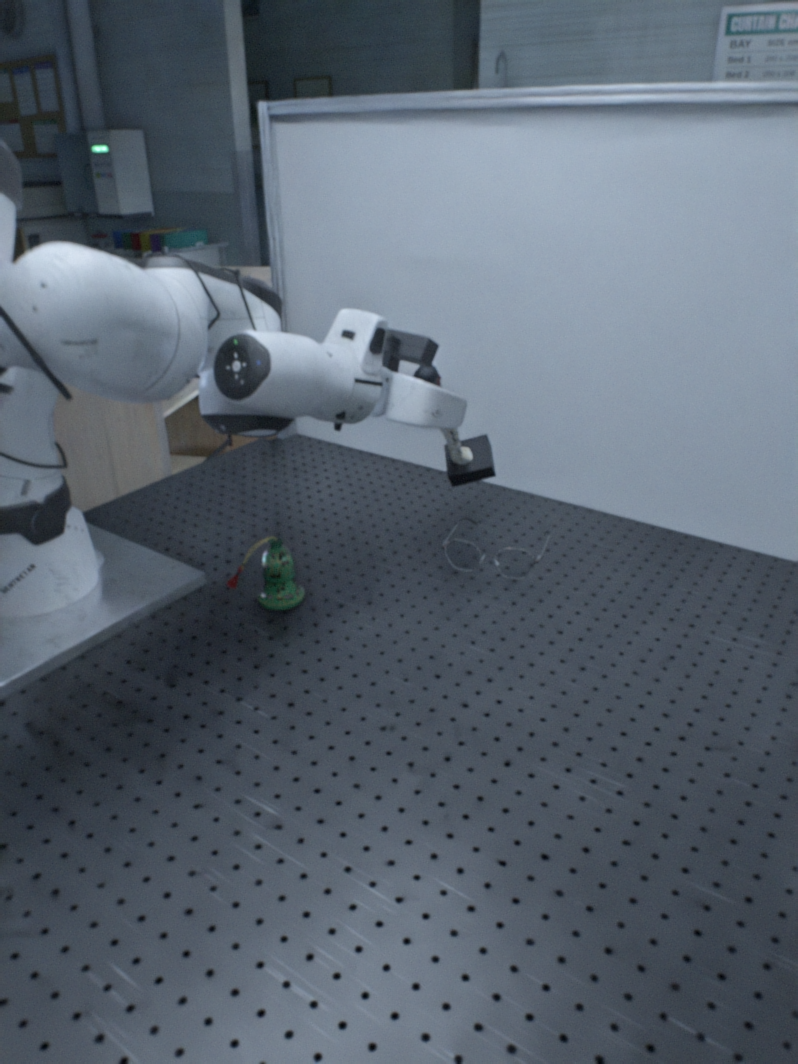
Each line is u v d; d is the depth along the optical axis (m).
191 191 4.659
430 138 1.130
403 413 0.899
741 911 0.575
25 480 0.865
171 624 0.931
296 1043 0.492
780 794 0.679
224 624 0.930
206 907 0.584
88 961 0.543
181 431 3.272
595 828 0.651
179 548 1.104
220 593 0.994
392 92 6.140
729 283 0.971
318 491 1.281
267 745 0.744
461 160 1.116
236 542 1.120
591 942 0.555
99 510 1.227
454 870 0.613
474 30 5.865
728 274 0.967
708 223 0.958
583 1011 0.509
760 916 0.570
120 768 0.716
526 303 1.143
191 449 3.303
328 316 1.370
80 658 0.871
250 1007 0.514
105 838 0.642
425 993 0.522
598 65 1.825
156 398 0.660
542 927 0.567
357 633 0.912
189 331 0.645
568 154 1.025
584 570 1.039
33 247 5.085
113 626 0.904
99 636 0.891
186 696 0.815
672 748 0.734
